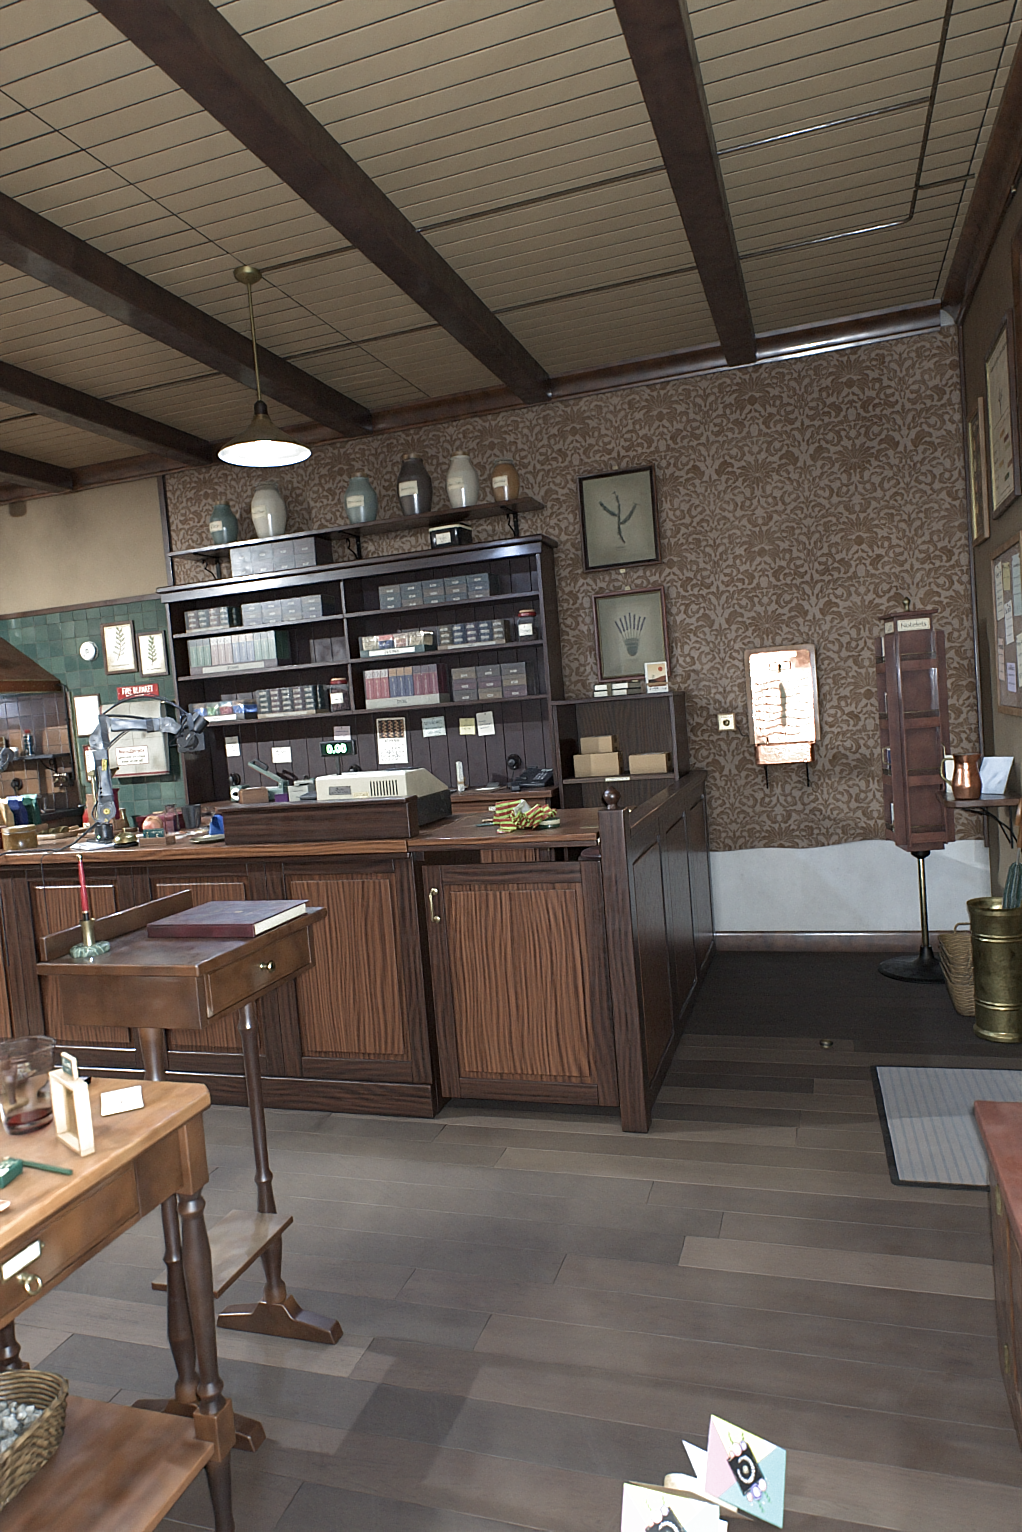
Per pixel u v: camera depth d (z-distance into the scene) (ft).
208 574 18.390
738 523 15.244
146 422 16.163
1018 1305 4.862
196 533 18.382
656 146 9.426
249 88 7.519
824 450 14.757
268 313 12.523
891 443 14.442
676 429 15.428
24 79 7.749
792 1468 5.301
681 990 12.303
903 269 12.773
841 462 14.690
